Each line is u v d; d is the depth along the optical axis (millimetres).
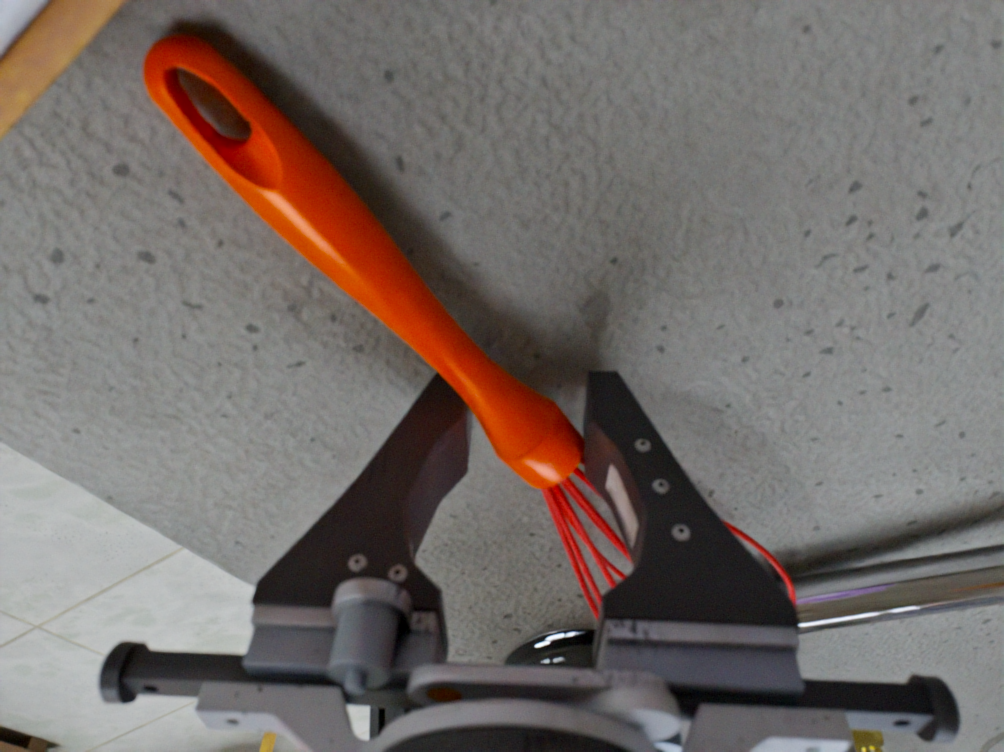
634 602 150
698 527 164
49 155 157
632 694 124
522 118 165
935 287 215
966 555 293
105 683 147
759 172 182
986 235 205
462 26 150
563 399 226
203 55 140
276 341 197
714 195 185
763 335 219
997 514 305
